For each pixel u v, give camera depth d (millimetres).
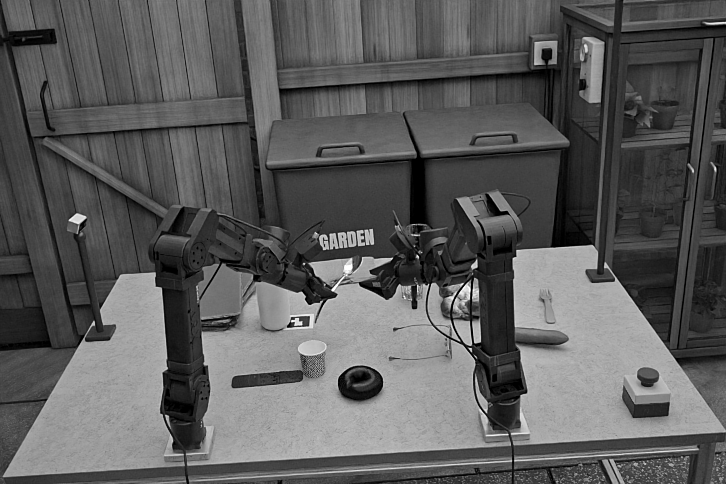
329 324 1917
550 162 2521
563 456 1495
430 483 2417
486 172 2522
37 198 3025
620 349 1742
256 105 2933
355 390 1605
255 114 2946
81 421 1610
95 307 1893
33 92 2879
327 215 2552
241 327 1928
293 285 1718
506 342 1443
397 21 2923
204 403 1470
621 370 1668
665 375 1642
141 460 1485
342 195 2525
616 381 1632
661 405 1506
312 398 1638
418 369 1715
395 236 1694
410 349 1792
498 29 2959
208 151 3006
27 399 2960
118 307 2062
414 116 2841
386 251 2622
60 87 2878
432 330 1863
